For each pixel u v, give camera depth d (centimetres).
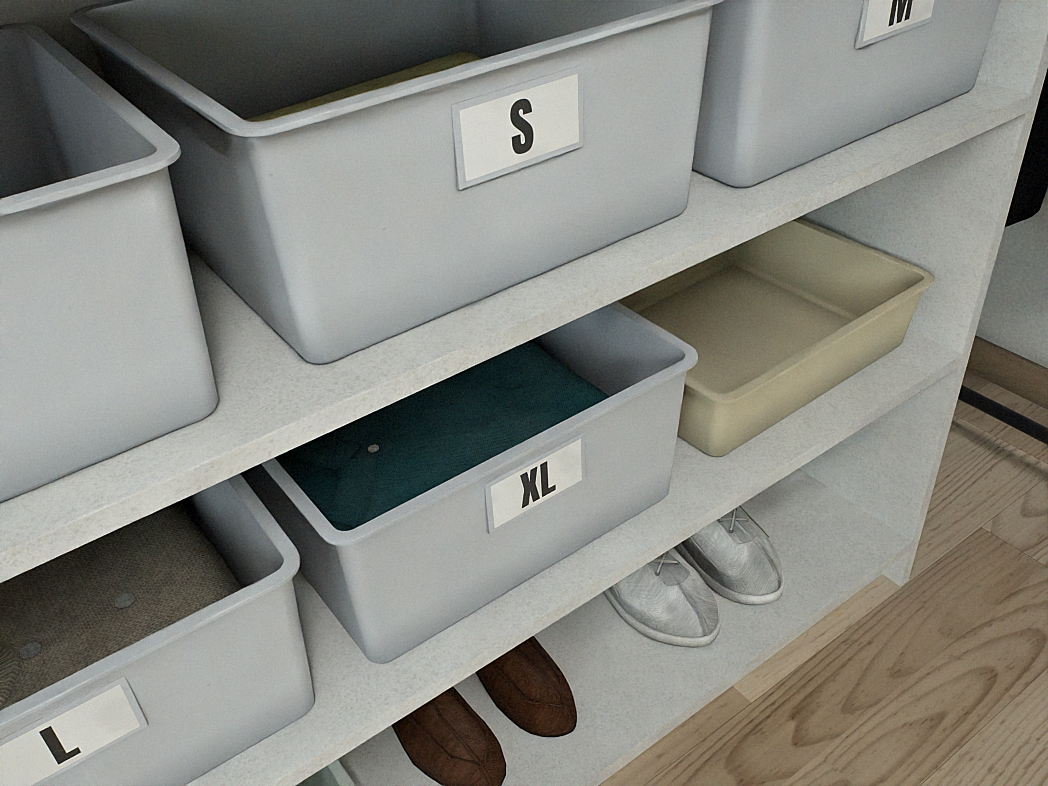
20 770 60.5
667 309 119.3
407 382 60.9
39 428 51.4
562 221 67.4
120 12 72.1
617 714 108.6
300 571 88.1
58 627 77.0
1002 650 123.1
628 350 90.4
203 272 72.3
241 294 67.4
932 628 126.5
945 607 129.1
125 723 63.8
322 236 56.1
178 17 74.7
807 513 132.1
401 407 91.6
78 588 80.2
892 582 133.0
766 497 135.1
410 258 60.9
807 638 126.3
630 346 89.9
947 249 105.3
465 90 57.0
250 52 79.1
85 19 68.6
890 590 131.9
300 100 83.3
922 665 122.0
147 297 51.2
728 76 73.3
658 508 92.1
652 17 61.9
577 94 62.1
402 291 61.8
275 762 72.6
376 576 72.3
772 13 69.3
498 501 76.4
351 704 76.3
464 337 63.3
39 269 47.1
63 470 53.5
